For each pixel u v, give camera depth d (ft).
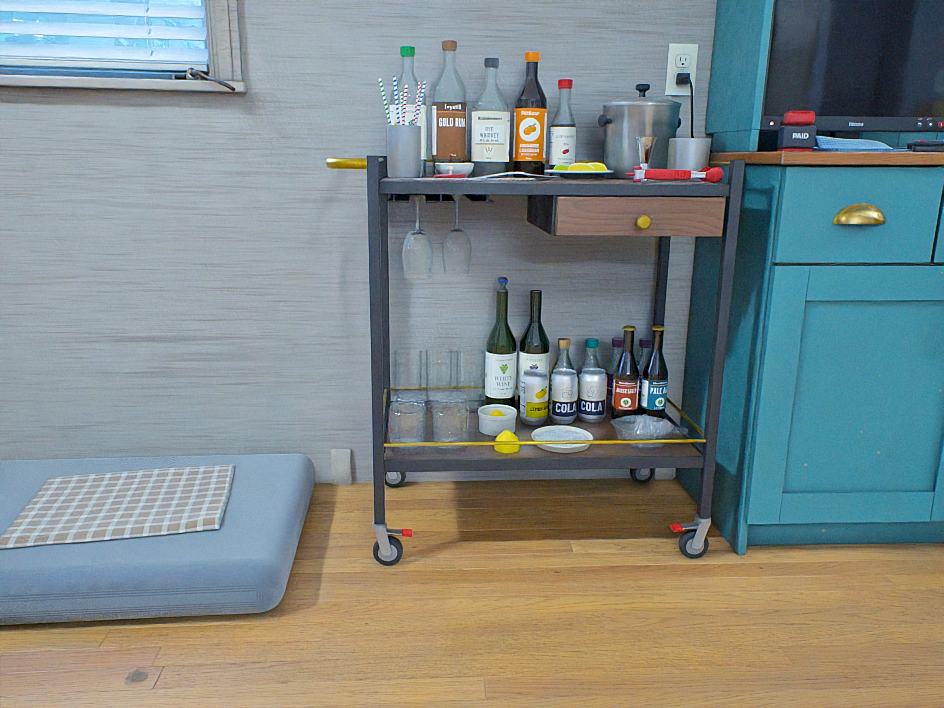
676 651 4.472
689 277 6.450
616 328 6.517
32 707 3.983
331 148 5.995
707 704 4.046
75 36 5.746
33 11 5.686
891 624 4.778
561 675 4.249
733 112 5.600
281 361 6.390
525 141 5.699
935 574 5.359
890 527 5.740
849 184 4.880
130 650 4.429
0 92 5.742
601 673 4.270
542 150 5.750
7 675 4.222
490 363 6.115
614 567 5.371
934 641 4.617
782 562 5.481
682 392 6.703
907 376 5.263
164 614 4.649
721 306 5.038
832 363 5.202
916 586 5.204
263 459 6.254
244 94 5.856
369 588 5.071
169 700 4.031
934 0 5.405
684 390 6.639
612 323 6.504
